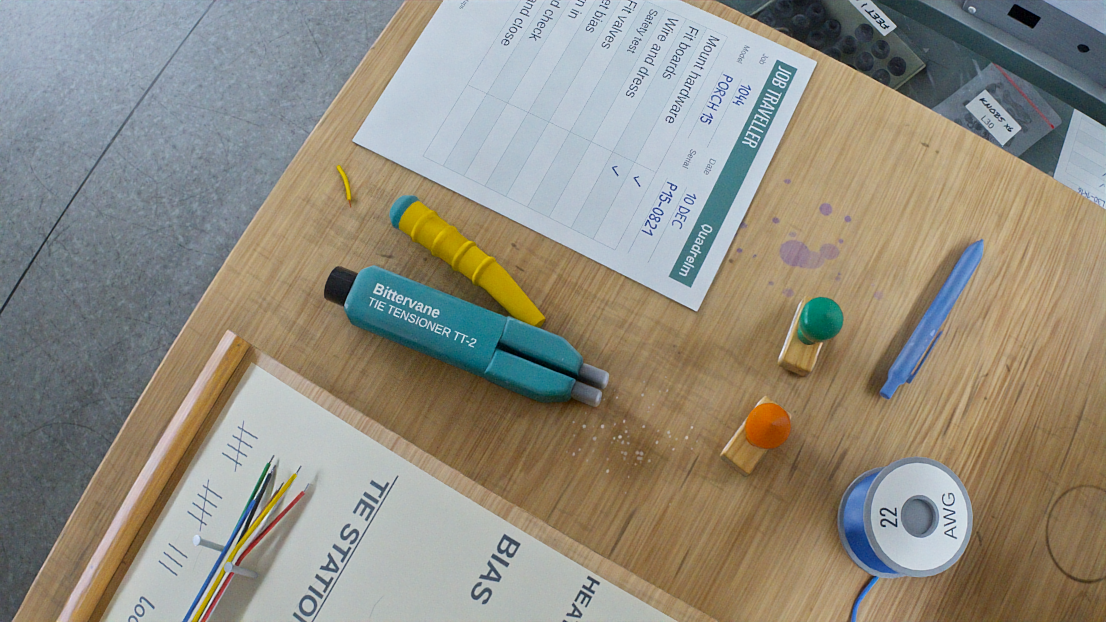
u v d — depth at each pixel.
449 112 0.662
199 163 1.659
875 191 0.634
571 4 0.683
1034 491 0.574
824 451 0.588
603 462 0.592
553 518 0.584
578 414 0.601
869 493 0.526
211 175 1.651
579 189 0.642
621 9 0.680
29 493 1.504
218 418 0.570
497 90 0.665
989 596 0.557
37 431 1.534
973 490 0.576
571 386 0.580
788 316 0.613
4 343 1.581
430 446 0.599
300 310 0.628
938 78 1.097
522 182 0.645
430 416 0.604
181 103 1.696
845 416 0.593
